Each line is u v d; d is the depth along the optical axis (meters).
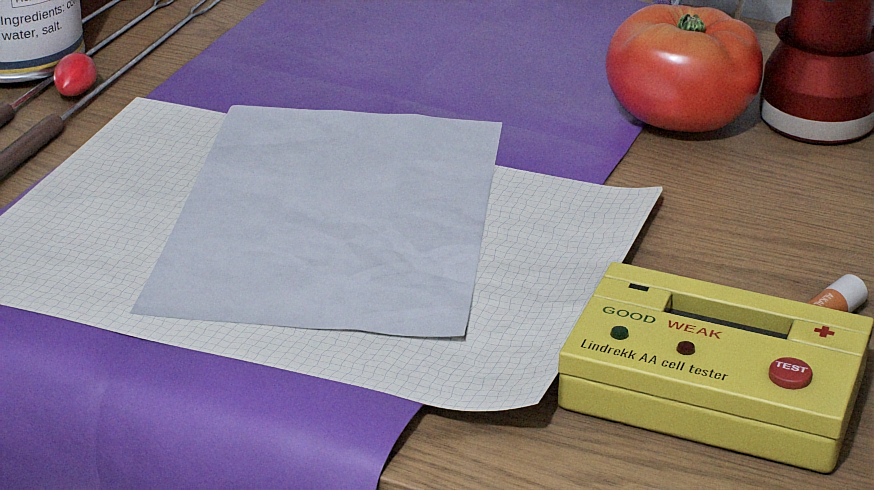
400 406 0.694
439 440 0.691
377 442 0.677
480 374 0.719
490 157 0.885
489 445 0.689
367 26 1.020
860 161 0.890
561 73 0.971
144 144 0.893
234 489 0.695
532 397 0.686
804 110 0.893
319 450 0.680
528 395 0.689
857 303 0.764
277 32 1.011
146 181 0.860
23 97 0.927
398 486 0.669
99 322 0.743
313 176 0.863
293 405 0.695
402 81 0.957
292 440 0.684
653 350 0.694
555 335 0.740
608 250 0.802
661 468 0.678
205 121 0.915
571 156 0.888
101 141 0.896
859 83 0.888
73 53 0.937
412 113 0.925
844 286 0.762
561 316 0.755
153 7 1.035
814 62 0.885
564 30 1.020
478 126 0.913
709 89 0.873
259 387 0.705
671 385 0.679
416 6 1.045
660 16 0.905
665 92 0.876
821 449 0.668
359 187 0.856
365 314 0.756
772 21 1.052
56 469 0.733
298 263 0.795
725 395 0.672
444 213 0.837
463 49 0.994
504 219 0.834
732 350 0.695
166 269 0.788
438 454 0.683
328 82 0.956
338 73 0.965
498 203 0.847
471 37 1.008
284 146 0.889
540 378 0.702
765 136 0.912
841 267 0.804
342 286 0.778
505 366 0.723
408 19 1.029
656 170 0.880
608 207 0.842
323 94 0.943
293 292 0.772
